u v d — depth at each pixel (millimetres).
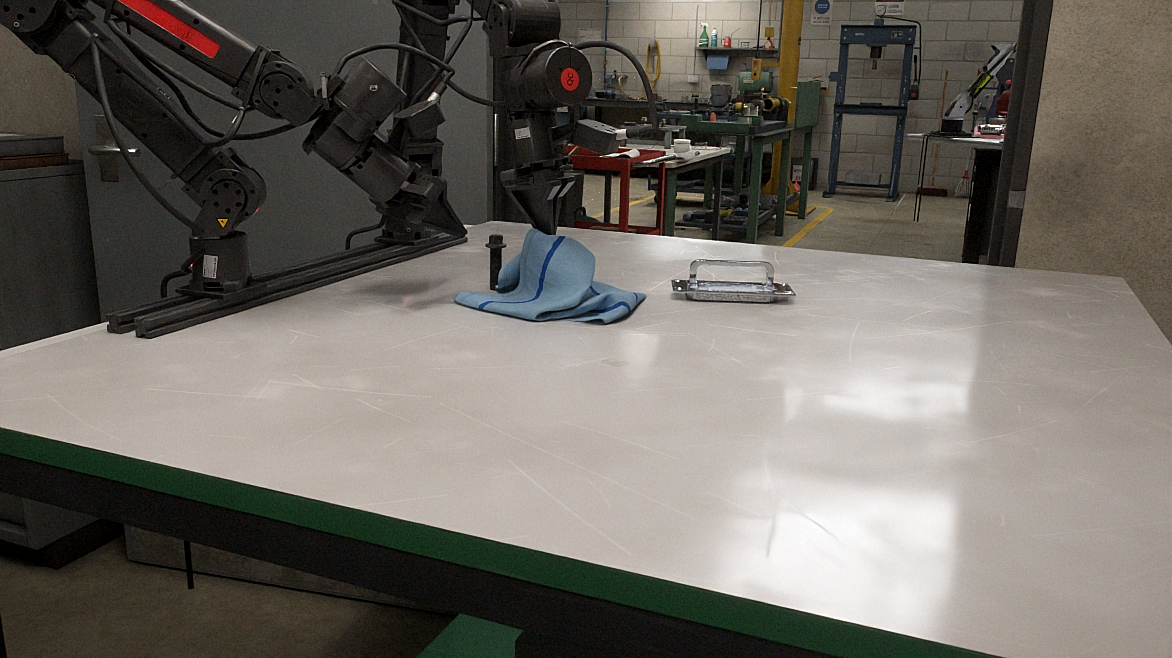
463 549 567
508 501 607
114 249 2081
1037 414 792
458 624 1668
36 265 2104
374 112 1020
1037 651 461
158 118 986
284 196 1945
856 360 932
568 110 11011
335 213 1925
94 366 855
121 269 2090
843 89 9707
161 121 988
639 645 546
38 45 949
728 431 737
